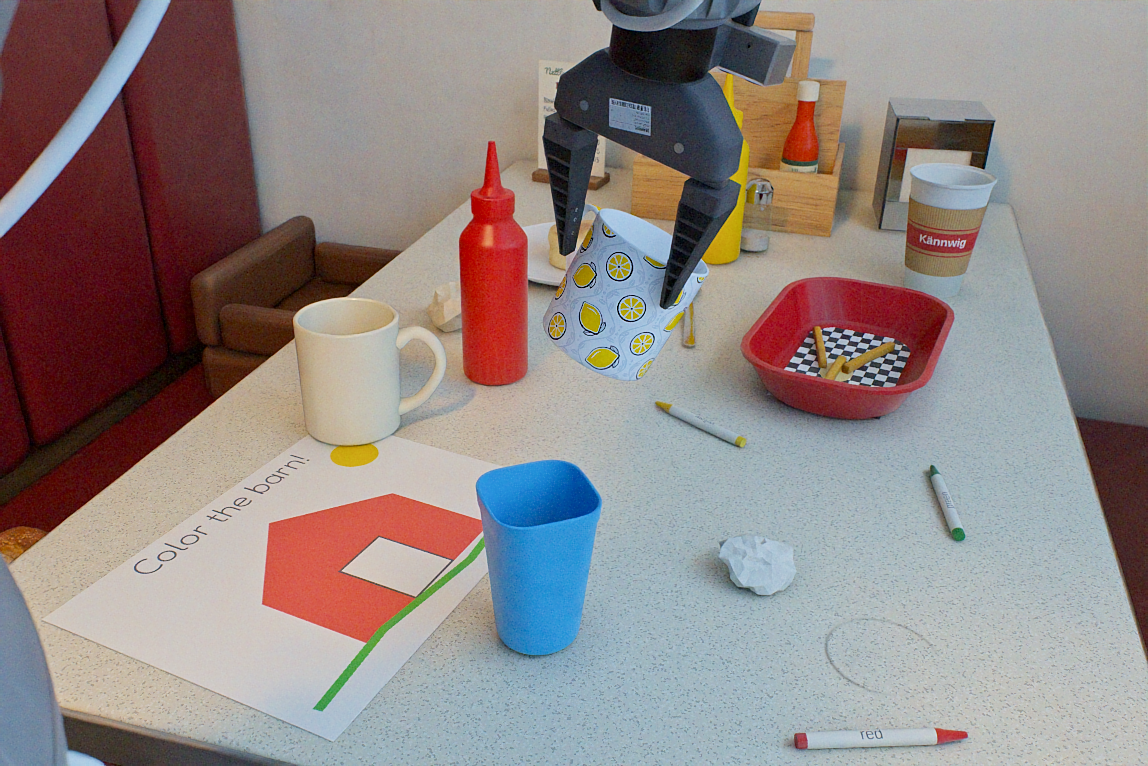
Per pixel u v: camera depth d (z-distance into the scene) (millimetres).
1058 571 691
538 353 973
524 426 850
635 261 632
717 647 619
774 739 557
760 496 764
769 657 613
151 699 575
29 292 1254
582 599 602
